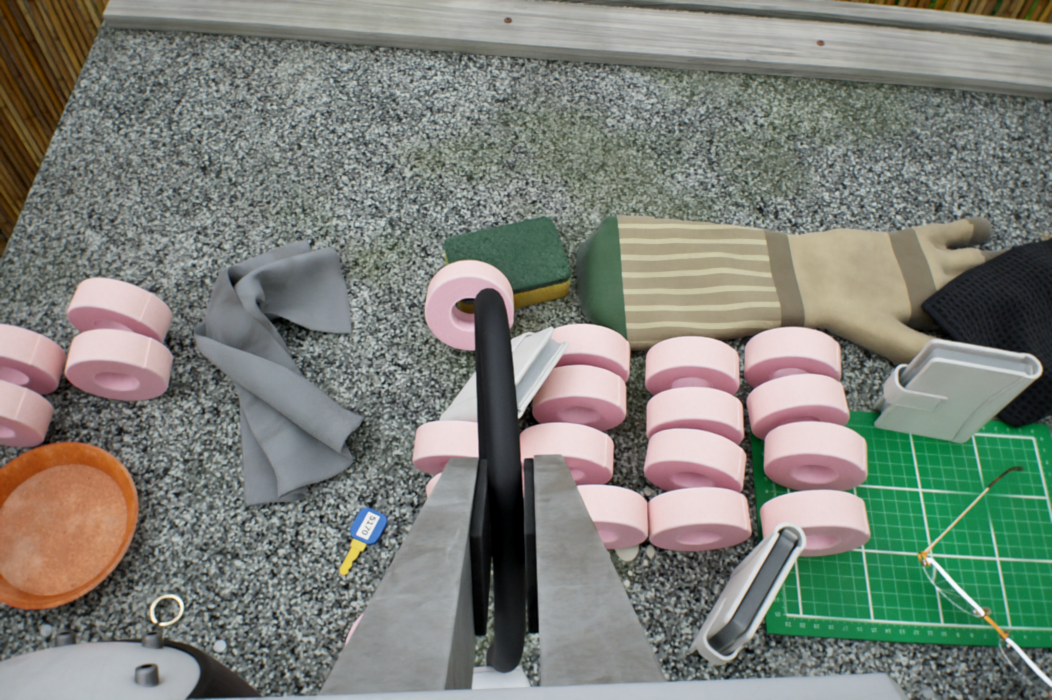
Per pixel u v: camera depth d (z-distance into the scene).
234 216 0.751
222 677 0.179
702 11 0.903
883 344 0.691
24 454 0.621
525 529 0.143
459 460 0.171
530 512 0.149
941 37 0.869
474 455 0.583
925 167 0.808
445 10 0.858
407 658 0.105
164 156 0.779
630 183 0.786
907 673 0.591
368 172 0.780
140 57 0.836
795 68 0.848
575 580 0.122
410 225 0.754
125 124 0.796
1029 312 0.701
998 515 0.645
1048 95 0.854
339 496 0.635
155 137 0.789
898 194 0.791
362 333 0.701
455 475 0.163
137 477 0.636
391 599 0.119
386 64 0.844
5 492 0.618
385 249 0.741
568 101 0.831
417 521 0.144
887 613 0.606
